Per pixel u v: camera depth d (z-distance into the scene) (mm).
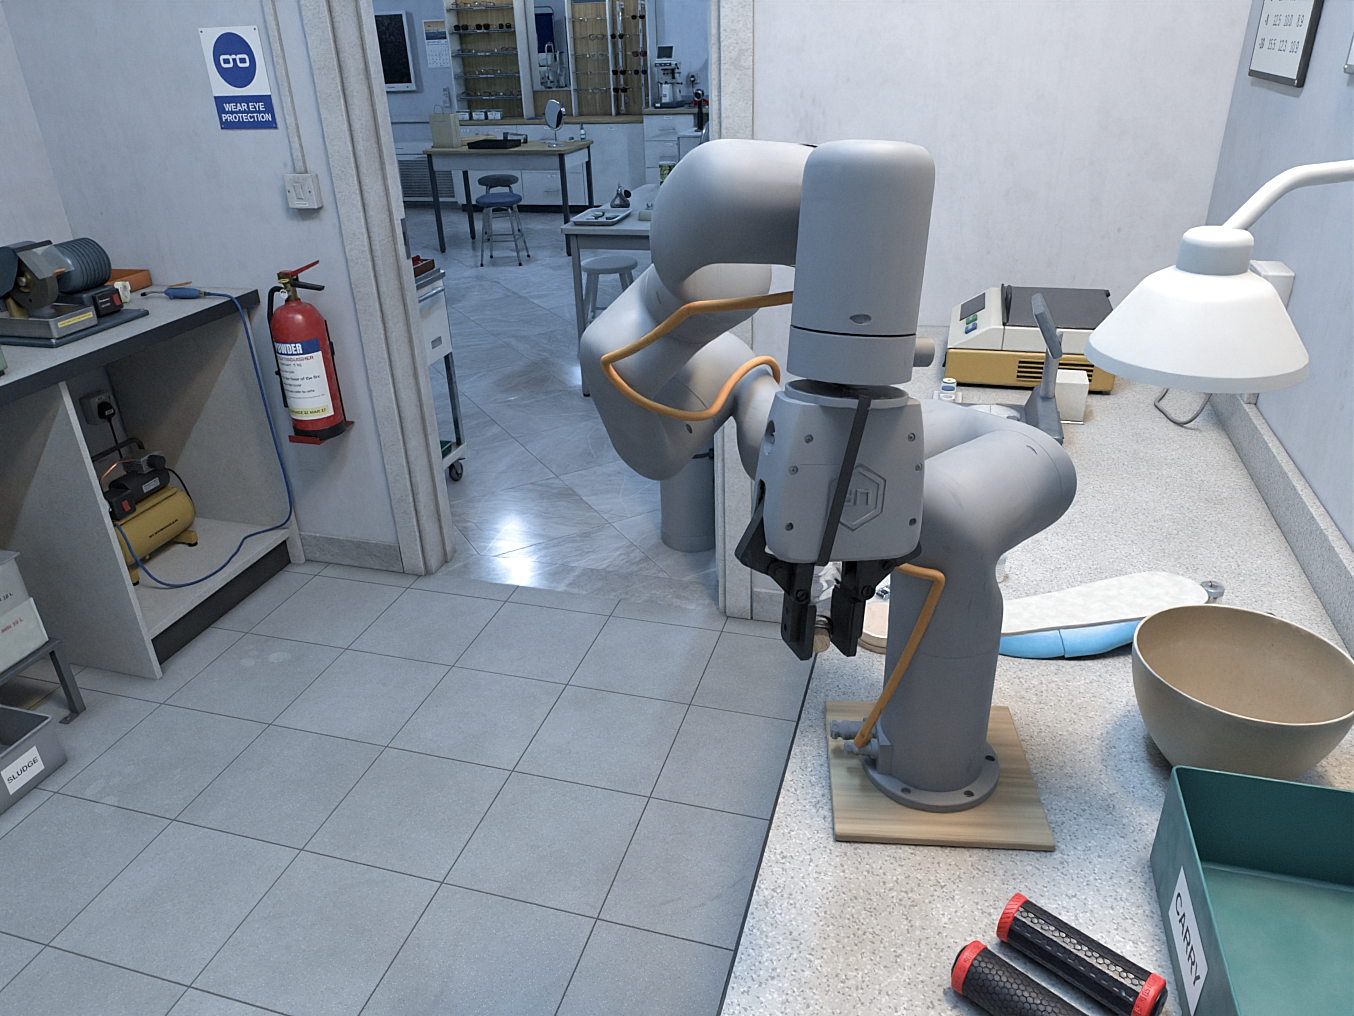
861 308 536
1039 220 2048
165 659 2627
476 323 5580
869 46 1998
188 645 2694
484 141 7180
